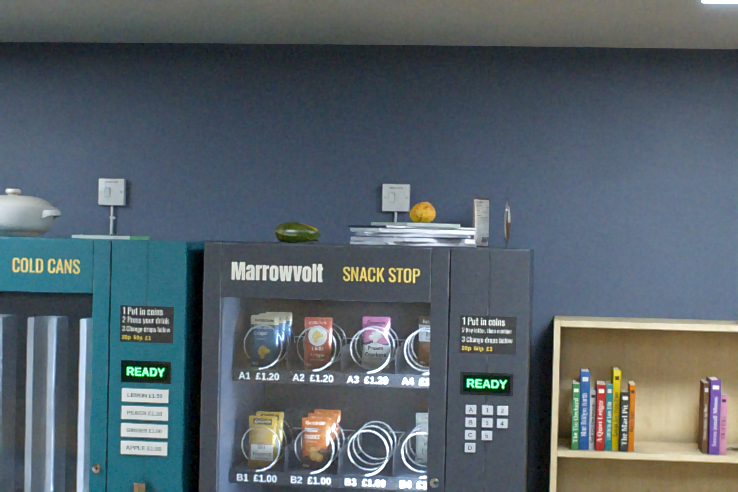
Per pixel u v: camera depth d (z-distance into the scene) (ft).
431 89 16.394
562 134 16.240
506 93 16.304
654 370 16.085
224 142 16.649
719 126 16.055
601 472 16.151
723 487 16.008
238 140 16.632
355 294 13.818
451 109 16.371
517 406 13.659
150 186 16.744
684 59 16.093
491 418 13.681
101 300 14.083
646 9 13.490
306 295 13.869
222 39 16.309
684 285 16.102
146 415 14.026
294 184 16.564
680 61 16.098
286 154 16.573
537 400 16.279
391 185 16.357
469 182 16.352
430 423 13.747
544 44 16.080
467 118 16.352
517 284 13.655
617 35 15.233
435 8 13.761
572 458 16.185
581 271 16.222
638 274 16.155
